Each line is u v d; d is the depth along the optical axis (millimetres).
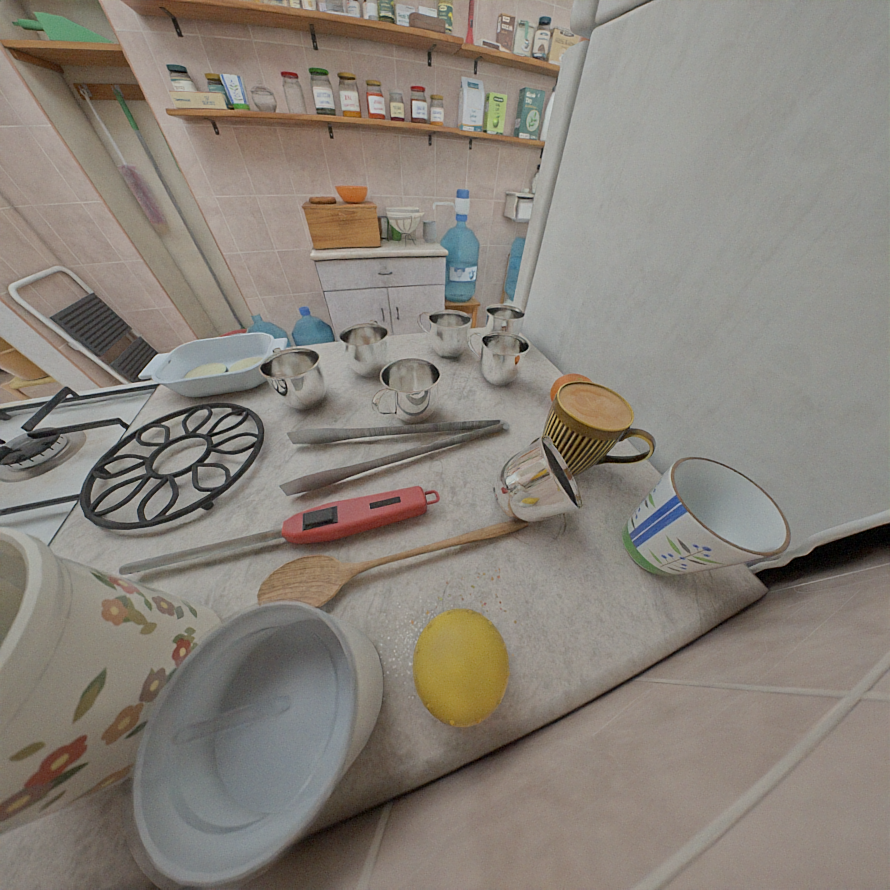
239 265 1418
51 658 86
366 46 992
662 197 263
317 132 1140
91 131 1033
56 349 1090
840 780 60
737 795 69
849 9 133
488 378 407
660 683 165
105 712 101
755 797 66
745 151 195
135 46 819
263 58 936
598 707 170
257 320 1659
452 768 153
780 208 186
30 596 84
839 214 160
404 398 300
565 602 217
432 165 1357
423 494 256
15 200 967
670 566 206
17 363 1116
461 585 222
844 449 183
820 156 161
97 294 1287
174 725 107
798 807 59
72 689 90
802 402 200
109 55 849
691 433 292
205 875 76
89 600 105
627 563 241
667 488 189
